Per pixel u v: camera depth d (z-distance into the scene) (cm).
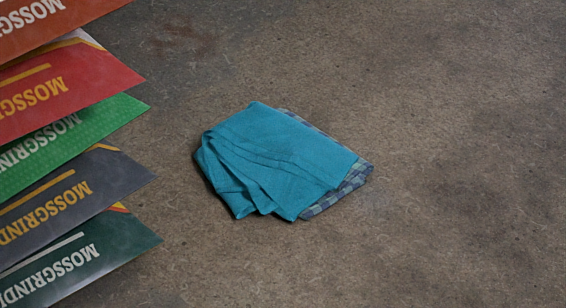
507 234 154.7
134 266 148.4
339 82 180.1
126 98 136.3
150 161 164.4
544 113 175.3
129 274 147.3
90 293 144.6
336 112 174.2
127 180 138.4
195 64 182.8
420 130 171.4
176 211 156.5
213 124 171.2
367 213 157.2
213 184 158.3
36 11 113.5
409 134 170.6
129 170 139.8
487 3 198.7
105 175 137.4
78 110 119.6
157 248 151.0
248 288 146.0
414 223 155.9
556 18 195.6
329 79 180.6
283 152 161.0
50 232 131.6
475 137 170.4
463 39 190.0
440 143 169.1
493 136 170.7
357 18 194.1
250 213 156.6
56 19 114.2
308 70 182.3
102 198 135.9
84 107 120.0
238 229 154.1
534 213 158.0
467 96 178.1
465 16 195.4
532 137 170.7
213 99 175.9
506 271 149.4
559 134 171.5
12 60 119.8
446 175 163.7
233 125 164.0
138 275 147.2
